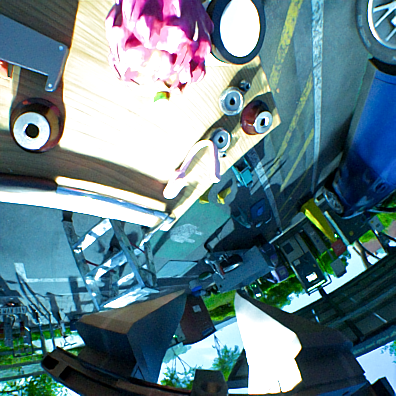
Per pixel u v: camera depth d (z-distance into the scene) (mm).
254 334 70
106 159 203
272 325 53
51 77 52
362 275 2647
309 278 3483
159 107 149
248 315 81
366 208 1025
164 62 52
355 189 1021
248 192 1525
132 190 287
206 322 5440
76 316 3082
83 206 267
